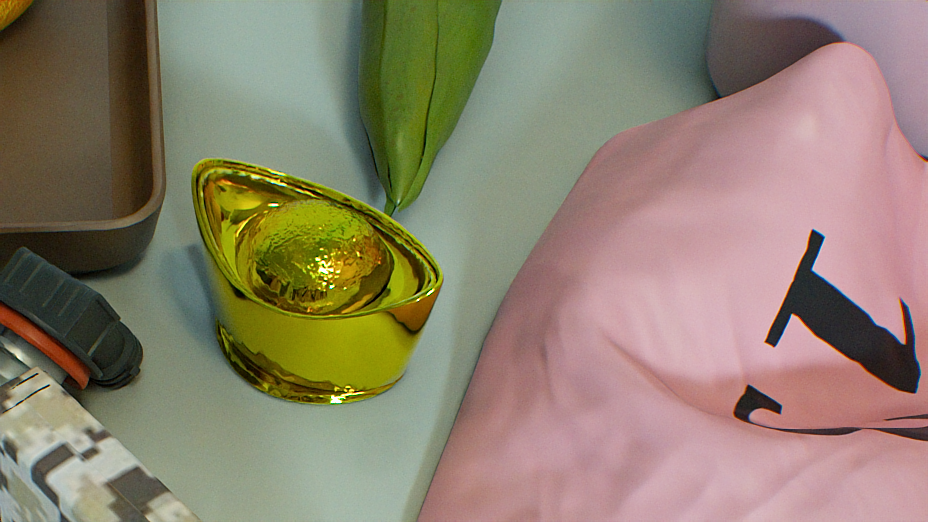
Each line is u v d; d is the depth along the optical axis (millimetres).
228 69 537
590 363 429
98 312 442
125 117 516
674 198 456
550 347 439
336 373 457
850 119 459
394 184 488
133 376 465
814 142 456
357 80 535
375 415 463
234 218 466
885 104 469
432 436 460
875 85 466
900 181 484
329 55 541
